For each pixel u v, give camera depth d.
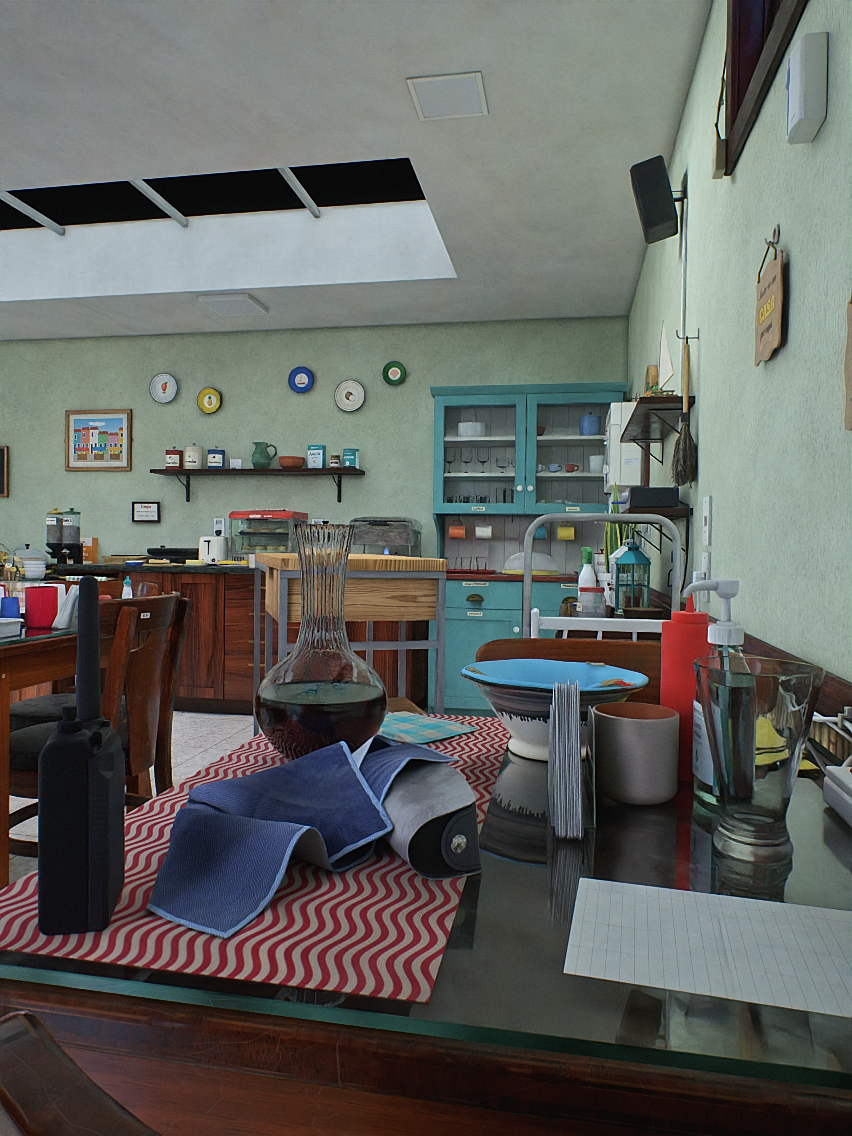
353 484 4.941
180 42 2.140
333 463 4.824
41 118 2.535
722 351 1.751
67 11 2.018
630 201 3.087
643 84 2.305
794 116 1.074
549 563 4.370
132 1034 0.396
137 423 5.211
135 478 5.221
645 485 3.270
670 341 2.665
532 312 4.570
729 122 1.631
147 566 4.562
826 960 0.434
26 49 2.177
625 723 0.690
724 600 0.706
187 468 4.979
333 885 0.521
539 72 2.255
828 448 1.025
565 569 4.666
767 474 1.337
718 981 0.412
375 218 4.066
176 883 0.503
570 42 2.118
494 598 4.346
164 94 2.391
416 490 4.866
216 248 4.233
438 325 4.821
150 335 5.182
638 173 2.347
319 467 4.865
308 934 0.455
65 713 0.455
